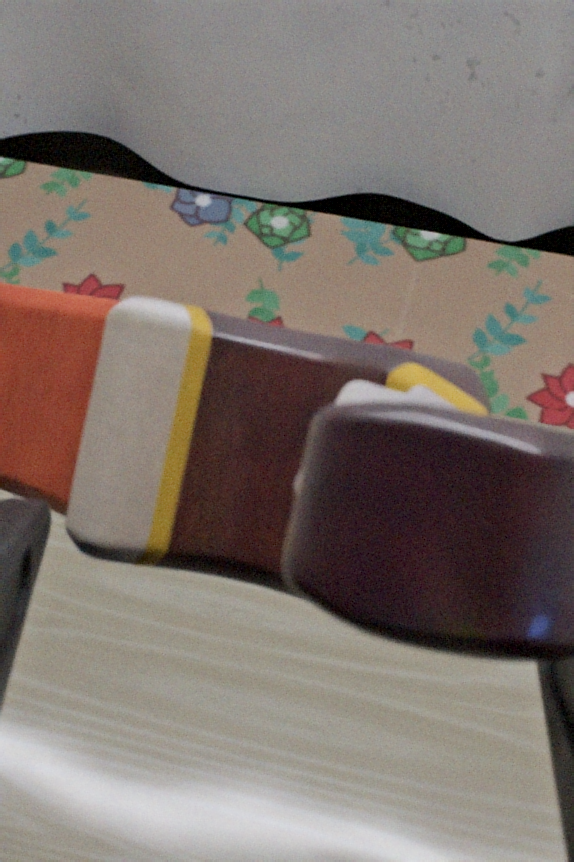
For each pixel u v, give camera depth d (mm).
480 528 73
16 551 96
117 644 449
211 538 110
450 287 540
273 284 544
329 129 535
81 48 552
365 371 104
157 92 537
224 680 440
